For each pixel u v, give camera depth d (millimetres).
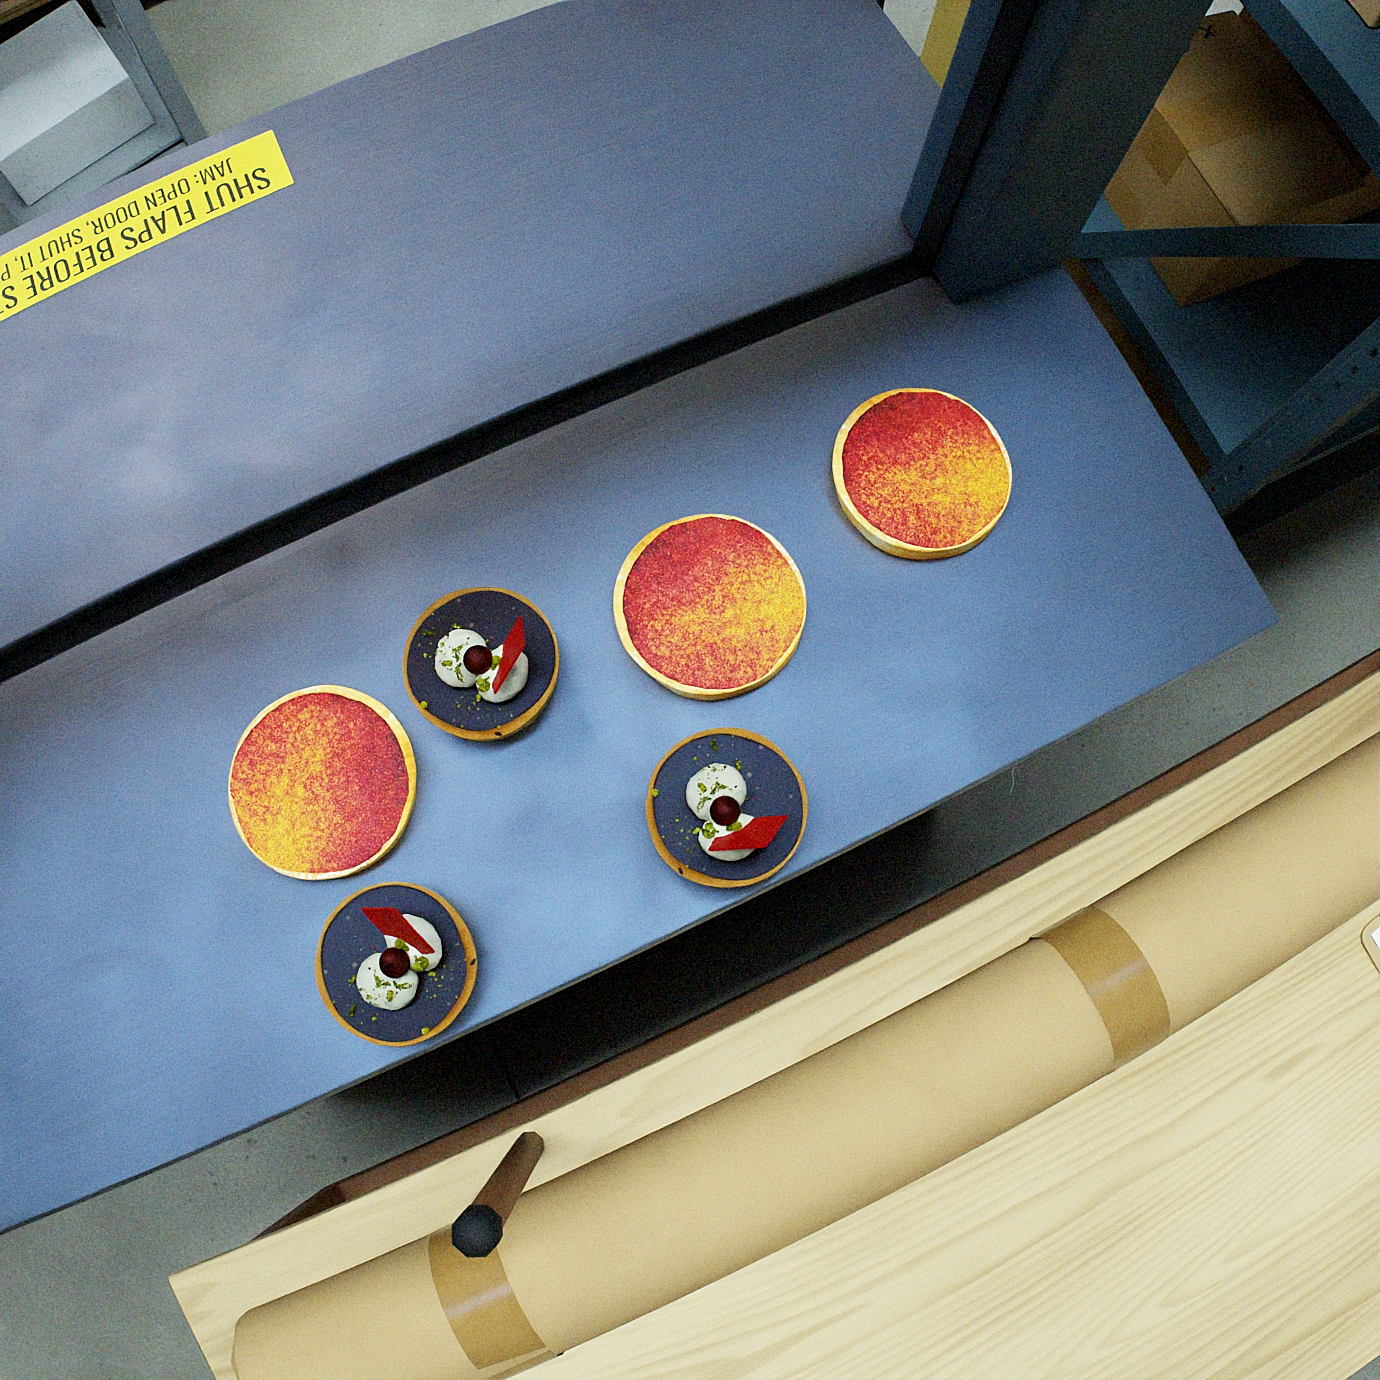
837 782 570
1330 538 1484
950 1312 767
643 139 654
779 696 579
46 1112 515
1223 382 947
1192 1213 788
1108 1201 789
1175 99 863
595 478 602
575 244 634
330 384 609
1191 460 1126
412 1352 647
